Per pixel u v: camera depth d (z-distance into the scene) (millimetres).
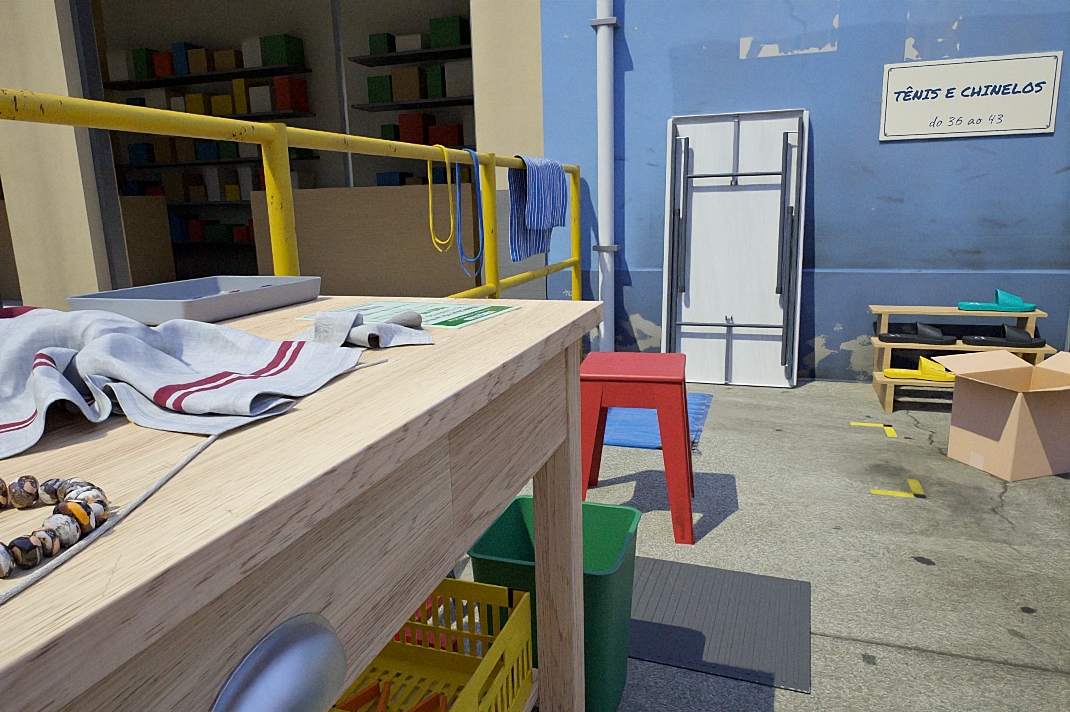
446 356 583
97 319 503
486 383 525
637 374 1737
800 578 1588
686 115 3204
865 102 2968
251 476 334
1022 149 2827
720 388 3168
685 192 3176
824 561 1659
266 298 855
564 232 3496
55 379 408
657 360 1880
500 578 1073
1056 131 2779
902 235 3025
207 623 307
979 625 1400
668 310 3243
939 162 2927
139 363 482
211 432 389
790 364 3095
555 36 3318
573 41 3297
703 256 3219
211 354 584
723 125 3141
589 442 1782
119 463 356
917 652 1323
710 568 1632
